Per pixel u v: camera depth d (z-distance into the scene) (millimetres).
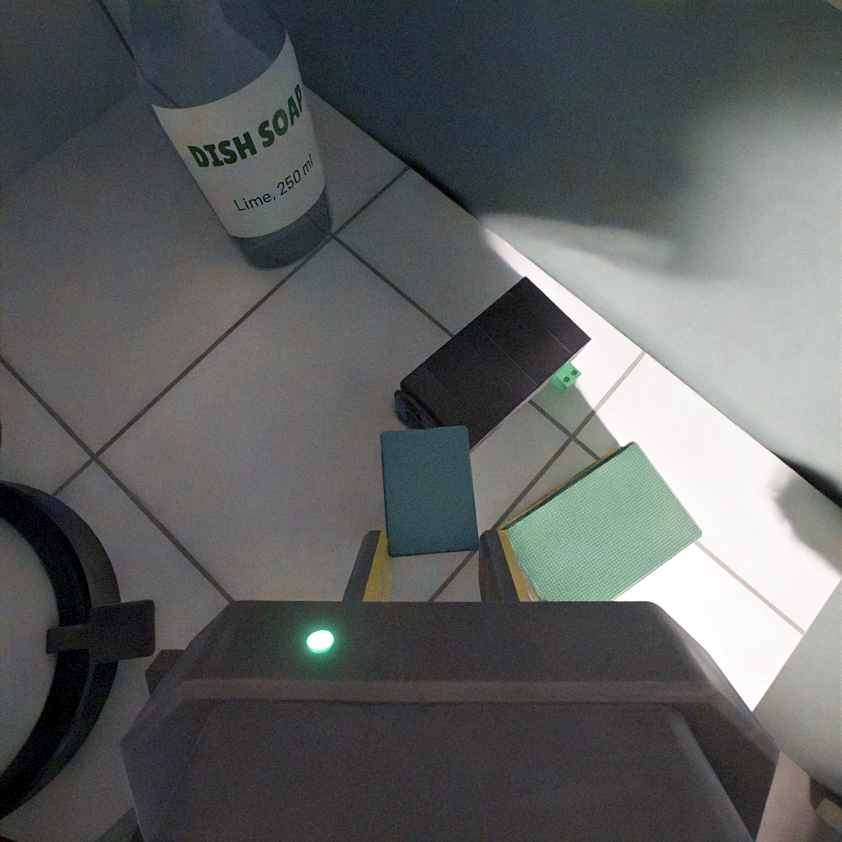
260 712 80
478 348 268
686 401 295
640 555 244
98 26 305
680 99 182
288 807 65
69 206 323
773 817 954
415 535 159
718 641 264
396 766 71
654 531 247
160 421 290
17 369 297
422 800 66
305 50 326
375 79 297
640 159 212
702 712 80
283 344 302
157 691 94
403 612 100
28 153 322
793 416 262
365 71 298
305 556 273
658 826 62
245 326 304
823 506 281
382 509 279
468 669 85
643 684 81
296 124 229
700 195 205
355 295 310
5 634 205
